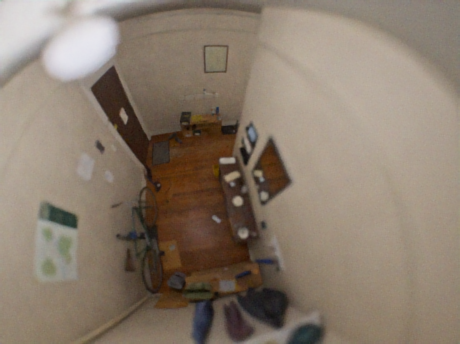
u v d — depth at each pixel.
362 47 0.210
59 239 0.532
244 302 0.957
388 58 0.143
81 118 0.901
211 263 2.084
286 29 0.520
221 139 3.328
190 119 2.871
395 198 0.242
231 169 2.030
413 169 0.178
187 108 2.825
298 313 0.766
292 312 0.814
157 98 2.377
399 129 0.207
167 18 1.085
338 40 0.285
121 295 1.022
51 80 0.383
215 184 2.764
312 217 0.725
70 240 0.648
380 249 0.288
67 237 0.624
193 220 2.396
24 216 0.256
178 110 2.809
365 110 0.318
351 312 0.327
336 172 0.527
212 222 2.416
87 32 0.108
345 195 0.485
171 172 2.791
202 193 2.650
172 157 2.963
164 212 2.399
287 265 1.036
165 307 1.259
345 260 0.461
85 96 0.897
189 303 1.413
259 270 1.707
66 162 0.737
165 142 3.136
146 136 2.939
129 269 1.056
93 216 1.039
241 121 1.783
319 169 0.637
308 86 0.569
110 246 1.193
